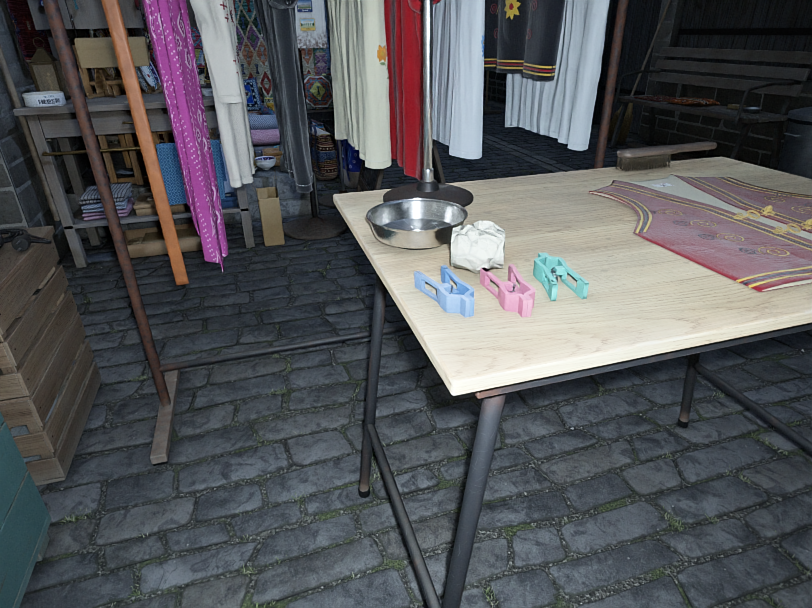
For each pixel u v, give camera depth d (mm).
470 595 1074
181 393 1692
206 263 2640
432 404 1625
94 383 1678
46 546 1185
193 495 1322
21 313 1583
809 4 3624
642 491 1302
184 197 2548
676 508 1254
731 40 4230
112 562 1154
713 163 1195
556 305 602
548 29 1234
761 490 1304
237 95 1060
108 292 2365
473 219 877
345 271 2521
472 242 646
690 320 566
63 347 1480
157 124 2433
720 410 1571
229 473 1381
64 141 2629
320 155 3965
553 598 1063
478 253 643
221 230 1352
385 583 1099
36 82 2412
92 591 1095
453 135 1293
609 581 1095
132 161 2942
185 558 1160
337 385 1715
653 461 1392
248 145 1191
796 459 1390
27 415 1261
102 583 1112
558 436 1482
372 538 1197
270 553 1169
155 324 2100
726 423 1518
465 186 1060
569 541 1183
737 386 1674
